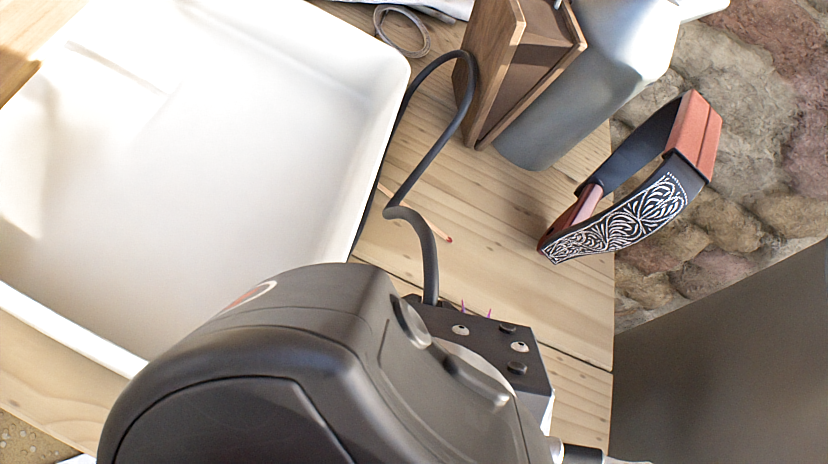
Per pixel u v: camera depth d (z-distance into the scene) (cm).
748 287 46.4
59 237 31.0
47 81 36.6
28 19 29.4
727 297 48.5
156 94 39.6
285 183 39.6
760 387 34.9
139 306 30.7
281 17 43.5
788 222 79.2
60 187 32.8
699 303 53.6
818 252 40.1
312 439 7.3
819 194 71.3
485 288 41.5
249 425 7.5
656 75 39.3
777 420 31.8
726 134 72.4
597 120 44.6
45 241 30.5
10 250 29.3
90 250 31.4
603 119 44.9
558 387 38.6
